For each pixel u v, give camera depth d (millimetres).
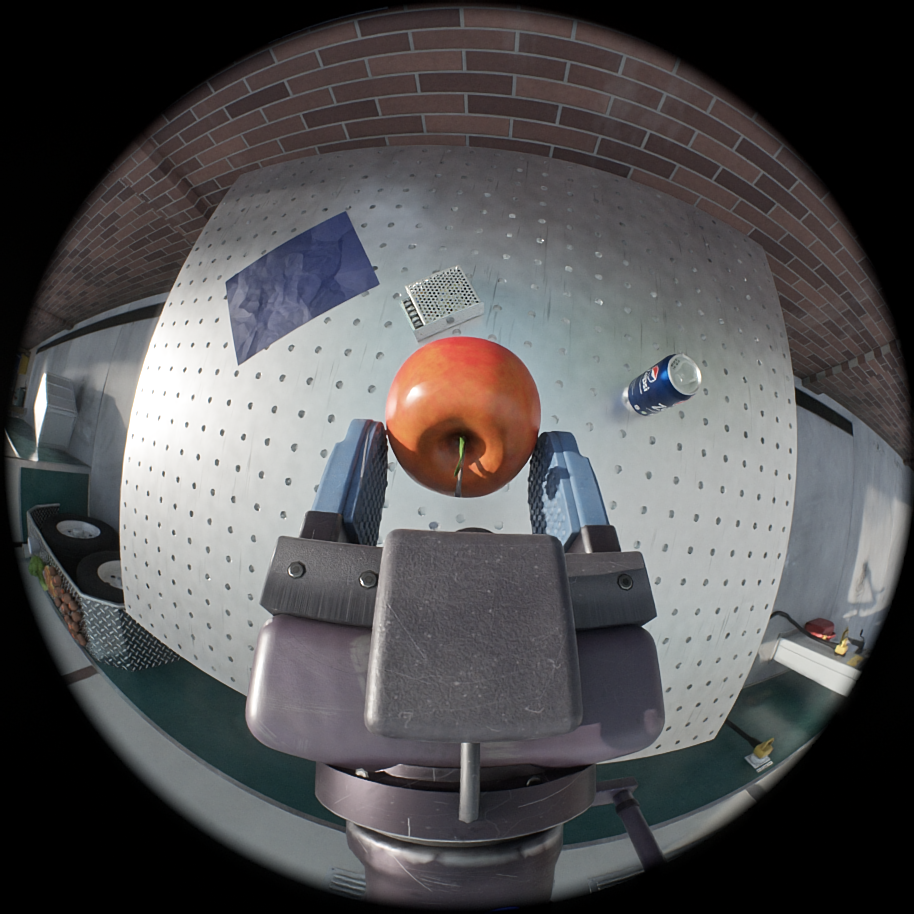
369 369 477
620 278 477
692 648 420
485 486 122
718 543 434
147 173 431
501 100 469
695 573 432
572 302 476
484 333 476
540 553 56
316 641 60
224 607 455
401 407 110
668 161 509
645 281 476
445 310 443
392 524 457
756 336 460
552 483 113
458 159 514
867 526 1113
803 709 604
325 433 472
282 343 488
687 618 426
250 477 471
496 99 467
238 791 413
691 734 396
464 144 645
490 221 494
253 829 289
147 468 483
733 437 448
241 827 273
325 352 483
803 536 1174
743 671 404
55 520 855
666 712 408
